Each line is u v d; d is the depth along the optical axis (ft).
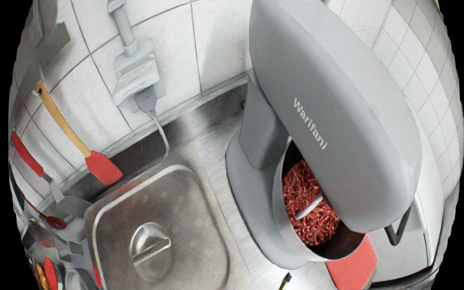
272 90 0.753
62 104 0.682
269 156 1.300
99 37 0.660
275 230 1.197
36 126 0.549
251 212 1.255
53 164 0.815
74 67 0.636
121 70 0.758
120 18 0.627
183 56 1.096
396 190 0.330
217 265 0.917
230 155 1.449
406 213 0.428
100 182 1.206
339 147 0.494
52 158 0.784
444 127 1.552
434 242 1.078
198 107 1.385
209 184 1.105
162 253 0.968
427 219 1.358
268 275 1.154
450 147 1.301
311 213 0.980
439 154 1.837
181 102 1.368
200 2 0.901
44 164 0.730
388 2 2.211
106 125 1.035
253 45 0.781
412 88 2.514
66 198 0.767
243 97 1.655
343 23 0.592
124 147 1.176
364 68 0.464
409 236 1.824
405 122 0.383
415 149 0.340
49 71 0.500
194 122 1.483
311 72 0.513
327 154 0.556
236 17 1.113
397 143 0.343
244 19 1.159
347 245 0.810
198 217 1.031
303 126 0.635
